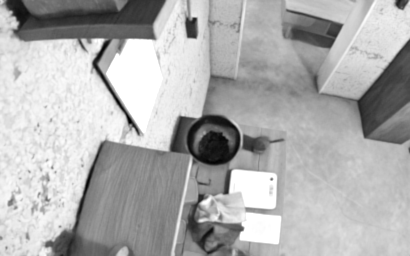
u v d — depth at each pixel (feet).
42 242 0.891
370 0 3.928
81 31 0.608
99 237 1.158
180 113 3.817
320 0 7.605
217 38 5.908
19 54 0.682
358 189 5.679
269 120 6.725
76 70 1.086
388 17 4.004
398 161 6.016
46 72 0.861
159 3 0.620
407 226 5.028
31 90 0.791
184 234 2.743
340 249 4.952
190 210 3.153
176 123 3.645
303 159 6.146
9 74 0.654
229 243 2.918
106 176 1.333
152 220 1.217
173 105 3.239
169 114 3.111
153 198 1.277
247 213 3.125
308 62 7.856
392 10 3.802
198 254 2.852
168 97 2.945
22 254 0.730
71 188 1.158
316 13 7.139
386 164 5.989
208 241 2.881
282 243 5.125
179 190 1.300
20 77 0.718
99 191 1.287
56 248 1.002
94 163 1.413
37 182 0.878
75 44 1.031
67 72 1.012
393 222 5.141
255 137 3.677
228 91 7.212
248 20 8.945
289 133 6.524
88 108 1.264
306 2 7.460
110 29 0.594
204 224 2.965
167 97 2.906
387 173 5.852
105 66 1.290
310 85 7.355
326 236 5.141
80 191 1.256
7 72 0.641
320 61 7.902
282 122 6.693
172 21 2.677
